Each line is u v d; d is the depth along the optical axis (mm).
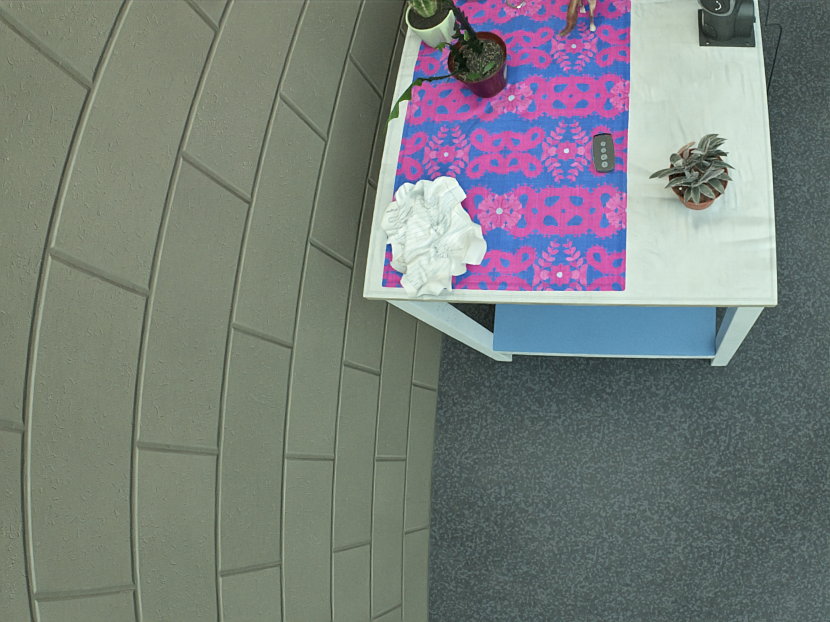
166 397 749
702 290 1009
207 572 779
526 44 1164
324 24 1174
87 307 603
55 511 498
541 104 1126
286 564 1012
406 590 1557
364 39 1358
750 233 1027
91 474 576
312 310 1188
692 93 1107
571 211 1064
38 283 518
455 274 1018
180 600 698
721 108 1094
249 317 974
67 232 568
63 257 561
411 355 1696
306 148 1151
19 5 442
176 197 783
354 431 1348
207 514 808
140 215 706
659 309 1661
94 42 582
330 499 1212
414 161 1119
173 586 691
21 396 476
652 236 1041
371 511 1401
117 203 659
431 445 1824
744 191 1048
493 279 1042
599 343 1650
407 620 1538
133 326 690
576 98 1123
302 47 1103
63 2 513
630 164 1079
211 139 858
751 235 1026
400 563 1538
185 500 761
